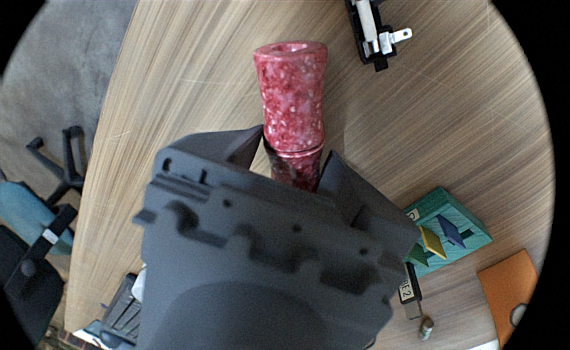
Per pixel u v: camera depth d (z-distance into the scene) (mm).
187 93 149
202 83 144
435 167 159
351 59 125
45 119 1100
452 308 288
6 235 699
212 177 79
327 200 80
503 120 130
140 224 65
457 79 122
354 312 70
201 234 69
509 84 116
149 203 69
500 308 193
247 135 116
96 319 562
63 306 3493
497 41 104
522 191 160
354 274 71
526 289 178
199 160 75
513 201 167
